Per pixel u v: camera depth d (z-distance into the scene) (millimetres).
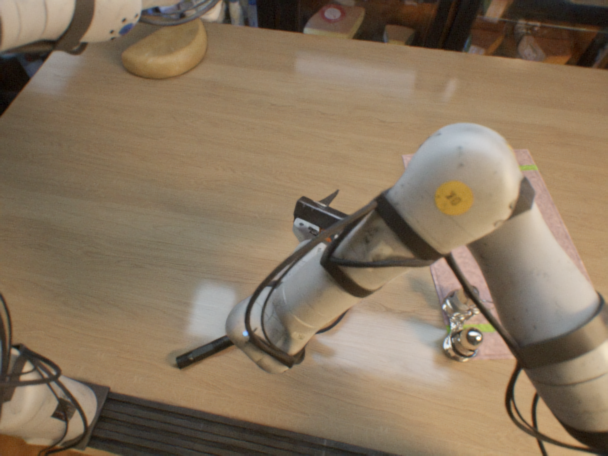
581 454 710
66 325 828
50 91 1197
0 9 274
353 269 393
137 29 1359
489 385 770
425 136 1107
